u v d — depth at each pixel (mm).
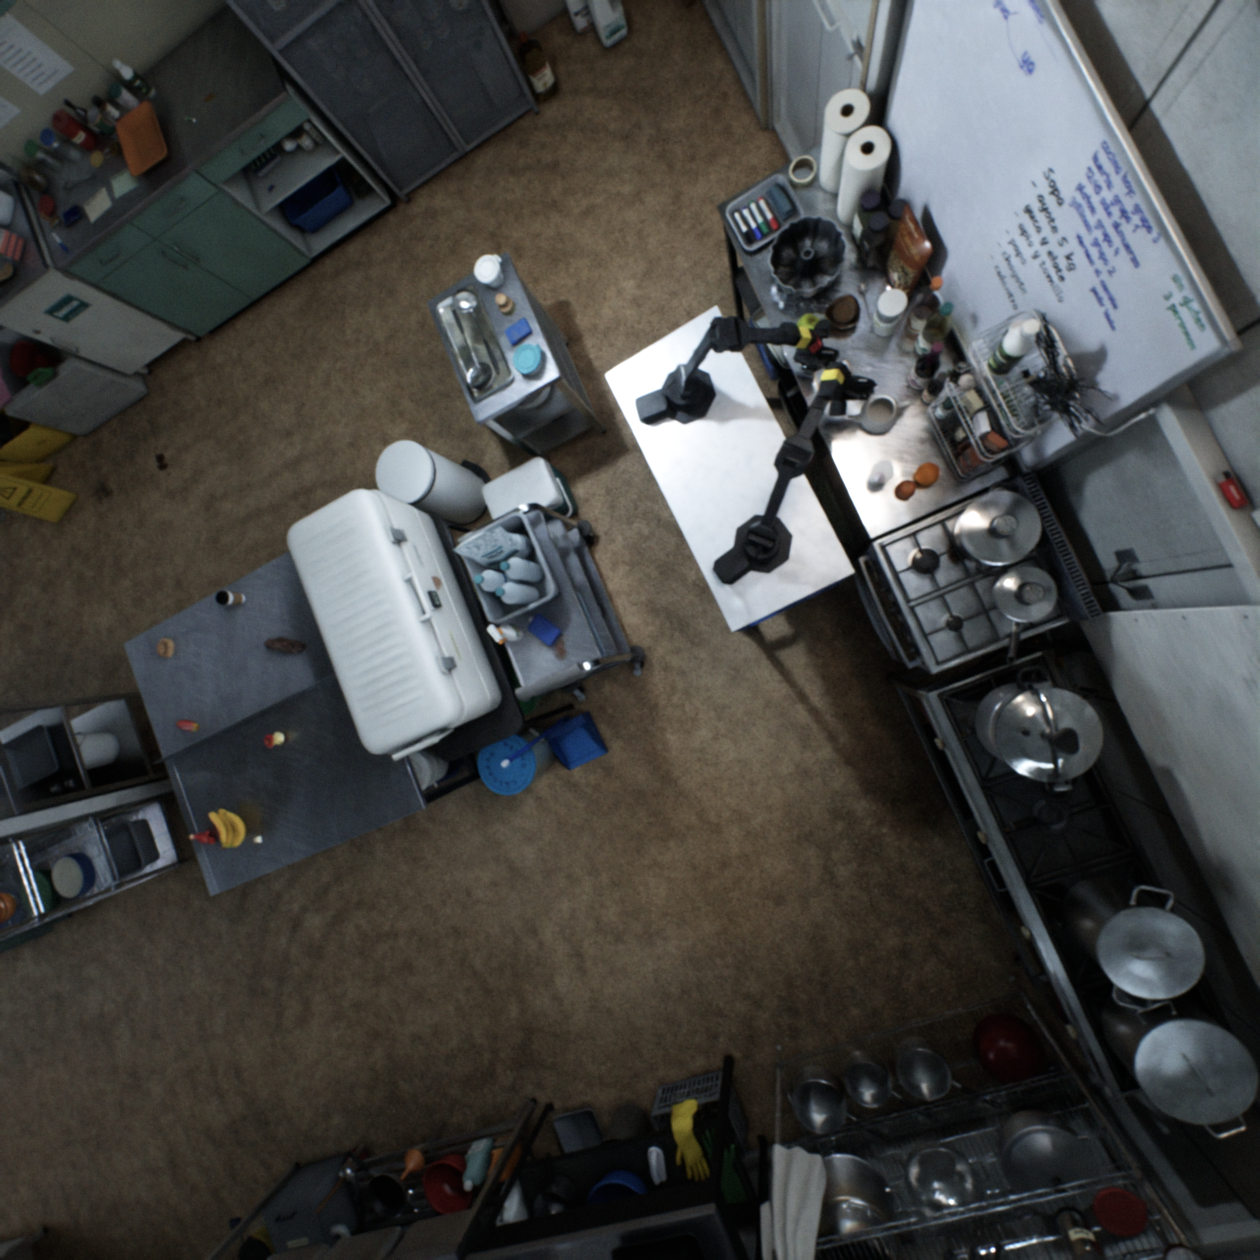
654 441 2310
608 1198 2910
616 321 3298
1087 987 2074
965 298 1887
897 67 1700
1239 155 999
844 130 1911
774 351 2641
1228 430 1248
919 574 2111
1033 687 1853
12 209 3099
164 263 3287
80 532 4207
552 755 3330
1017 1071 2577
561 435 3199
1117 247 1234
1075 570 1882
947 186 1721
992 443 1782
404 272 3596
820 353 2075
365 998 3713
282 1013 3857
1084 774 2213
